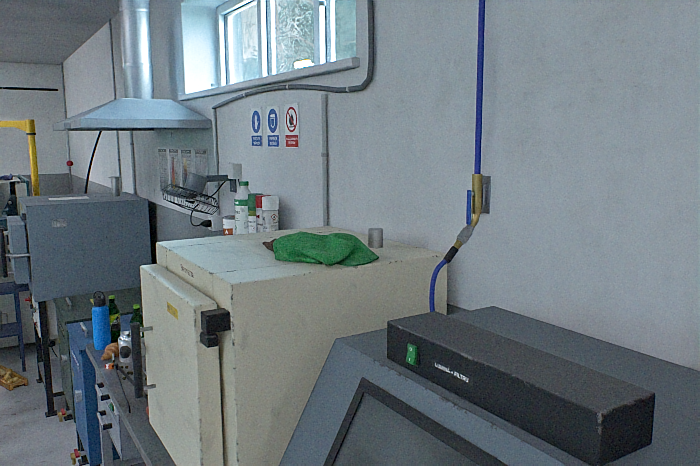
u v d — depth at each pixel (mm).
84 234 3912
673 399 873
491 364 826
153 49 3873
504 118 1369
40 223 3768
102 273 4002
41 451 3499
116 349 2637
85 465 3345
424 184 1635
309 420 1104
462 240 1413
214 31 3432
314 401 1116
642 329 1122
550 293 1299
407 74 1657
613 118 1136
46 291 3836
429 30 1563
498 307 1352
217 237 1790
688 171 1025
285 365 1306
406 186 1705
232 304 1223
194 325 1245
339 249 1409
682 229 1042
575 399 714
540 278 1319
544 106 1270
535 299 1337
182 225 3654
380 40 1751
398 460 1269
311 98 2135
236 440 1268
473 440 813
